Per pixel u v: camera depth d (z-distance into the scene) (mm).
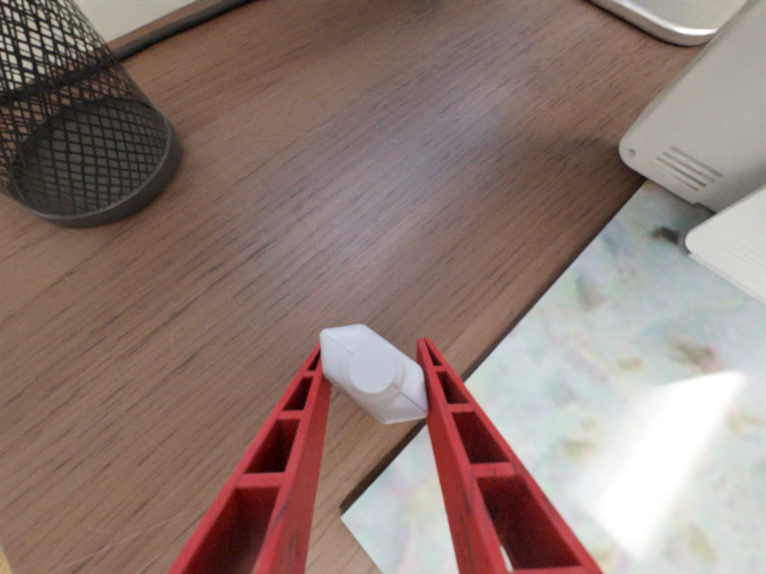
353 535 107
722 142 122
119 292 136
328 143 168
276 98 179
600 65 195
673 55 200
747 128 113
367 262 143
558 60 195
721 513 107
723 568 101
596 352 127
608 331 130
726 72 104
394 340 131
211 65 188
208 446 115
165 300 135
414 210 154
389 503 107
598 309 133
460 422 65
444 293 138
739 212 121
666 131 133
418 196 156
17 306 133
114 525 106
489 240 148
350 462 114
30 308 133
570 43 202
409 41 199
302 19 205
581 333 129
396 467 111
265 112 175
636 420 118
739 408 120
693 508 108
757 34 92
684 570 101
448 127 173
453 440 56
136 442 115
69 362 125
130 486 110
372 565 104
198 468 113
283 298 136
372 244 146
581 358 126
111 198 150
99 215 140
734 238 127
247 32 200
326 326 132
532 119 177
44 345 127
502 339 132
